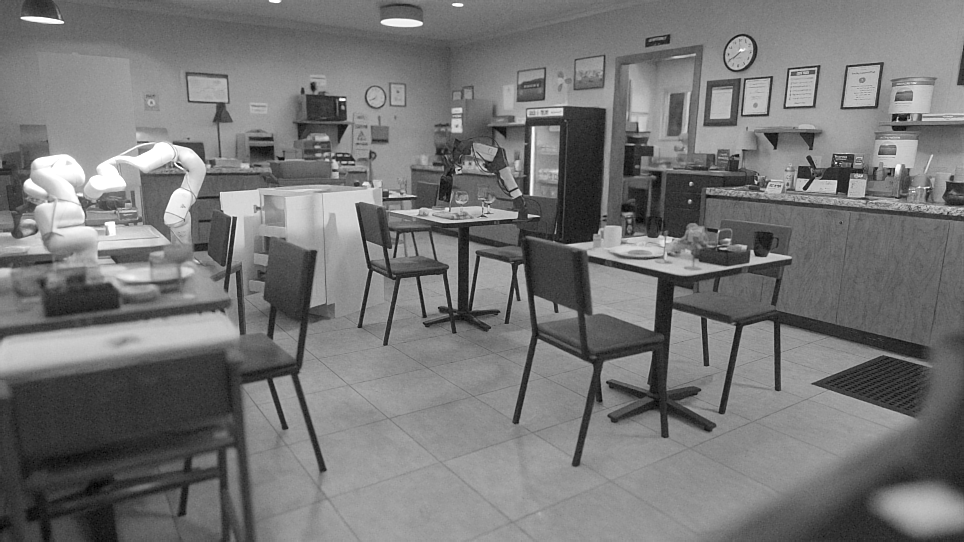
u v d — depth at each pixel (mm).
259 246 4390
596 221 6590
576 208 6391
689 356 3606
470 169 7444
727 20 5199
